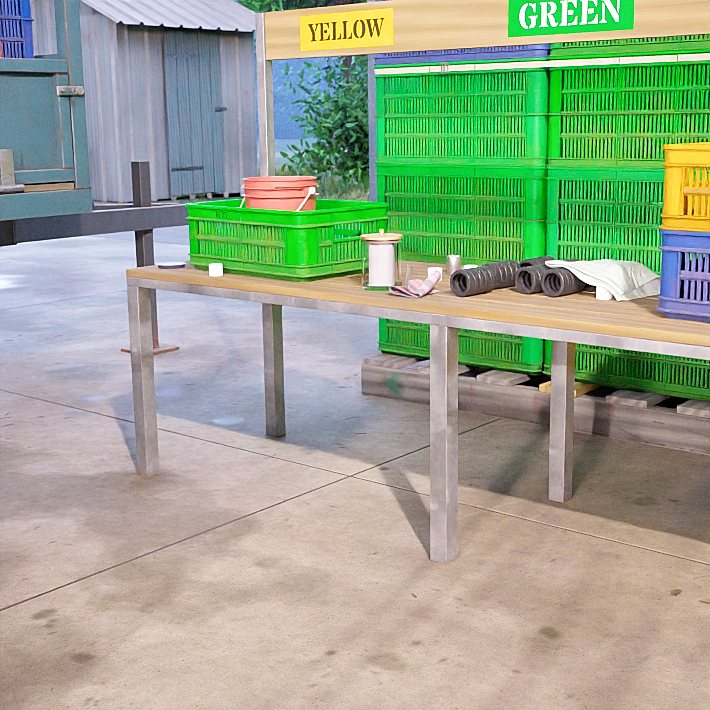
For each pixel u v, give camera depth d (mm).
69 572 2242
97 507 2616
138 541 2401
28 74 3118
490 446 3048
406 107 3454
